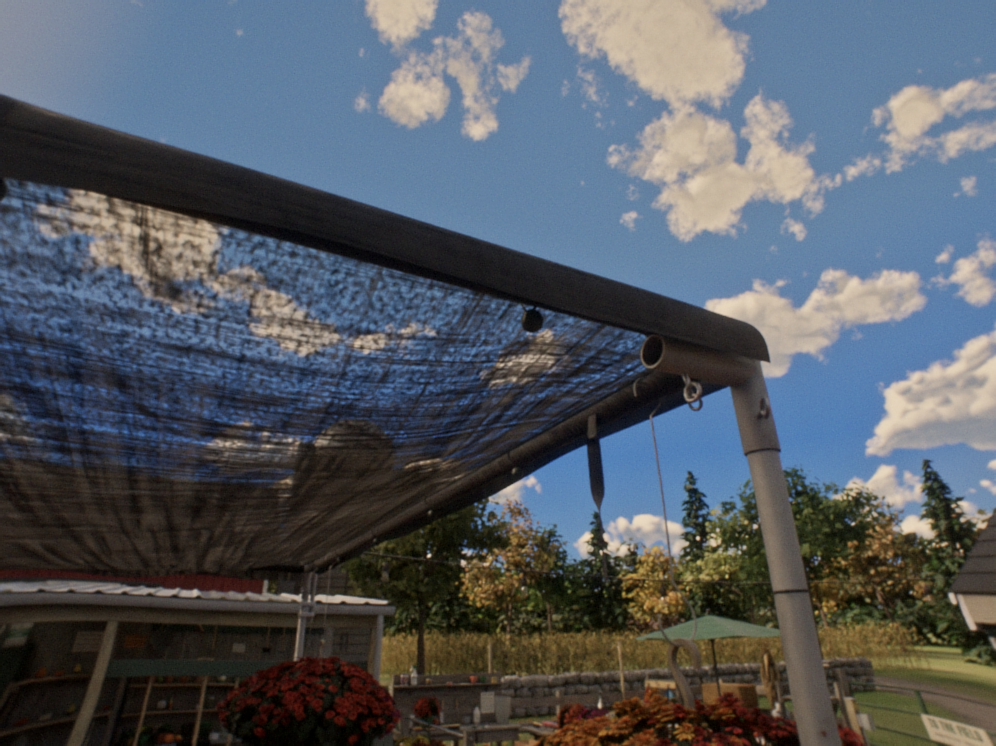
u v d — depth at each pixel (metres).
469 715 8.422
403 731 6.469
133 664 5.281
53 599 5.006
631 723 0.753
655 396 0.995
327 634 8.136
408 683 8.241
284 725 2.415
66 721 6.581
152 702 6.853
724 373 0.795
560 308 0.725
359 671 2.823
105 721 6.700
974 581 2.070
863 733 6.604
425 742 6.160
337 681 2.649
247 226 0.578
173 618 5.501
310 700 2.440
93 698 5.008
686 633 8.012
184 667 5.447
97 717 6.685
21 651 6.412
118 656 6.972
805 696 0.641
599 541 1.013
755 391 0.802
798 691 0.648
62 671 6.486
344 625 6.163
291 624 5.943
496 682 8.717
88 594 5.126
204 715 7.025
